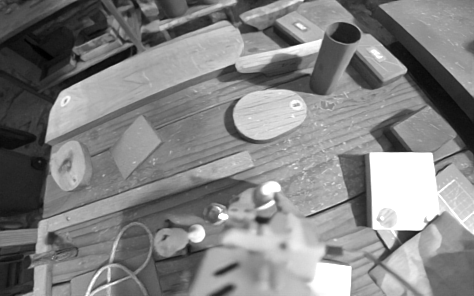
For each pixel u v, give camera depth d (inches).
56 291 10.22
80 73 74.29
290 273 3.26
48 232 11.42
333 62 9.29
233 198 9.75
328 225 9.38
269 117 11.41
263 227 3.99
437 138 8.98
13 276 37.47
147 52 15.86
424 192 8.03
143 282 9.64
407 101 11.05
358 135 10.85
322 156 10.80
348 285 7.65
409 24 11.51
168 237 6.91
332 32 9.27
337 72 9.93
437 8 11.70
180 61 14.52
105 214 11.17
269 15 14.31
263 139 10.97
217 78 14.24
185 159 12.18
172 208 11.14
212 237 10.17
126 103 13.90
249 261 3.59
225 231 4.19
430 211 7.80
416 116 9.64
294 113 11.24
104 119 14.34
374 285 7.93
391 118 10.84
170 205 11.23
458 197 8.41
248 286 3.02
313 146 11.11
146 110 14.34
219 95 13.59
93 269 10.44
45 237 11.20
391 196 8.43
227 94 13.51
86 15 97.18
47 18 42.44
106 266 9.88
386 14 12.32
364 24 57.35
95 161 13.46
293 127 10.92
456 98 9.75
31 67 66.11
